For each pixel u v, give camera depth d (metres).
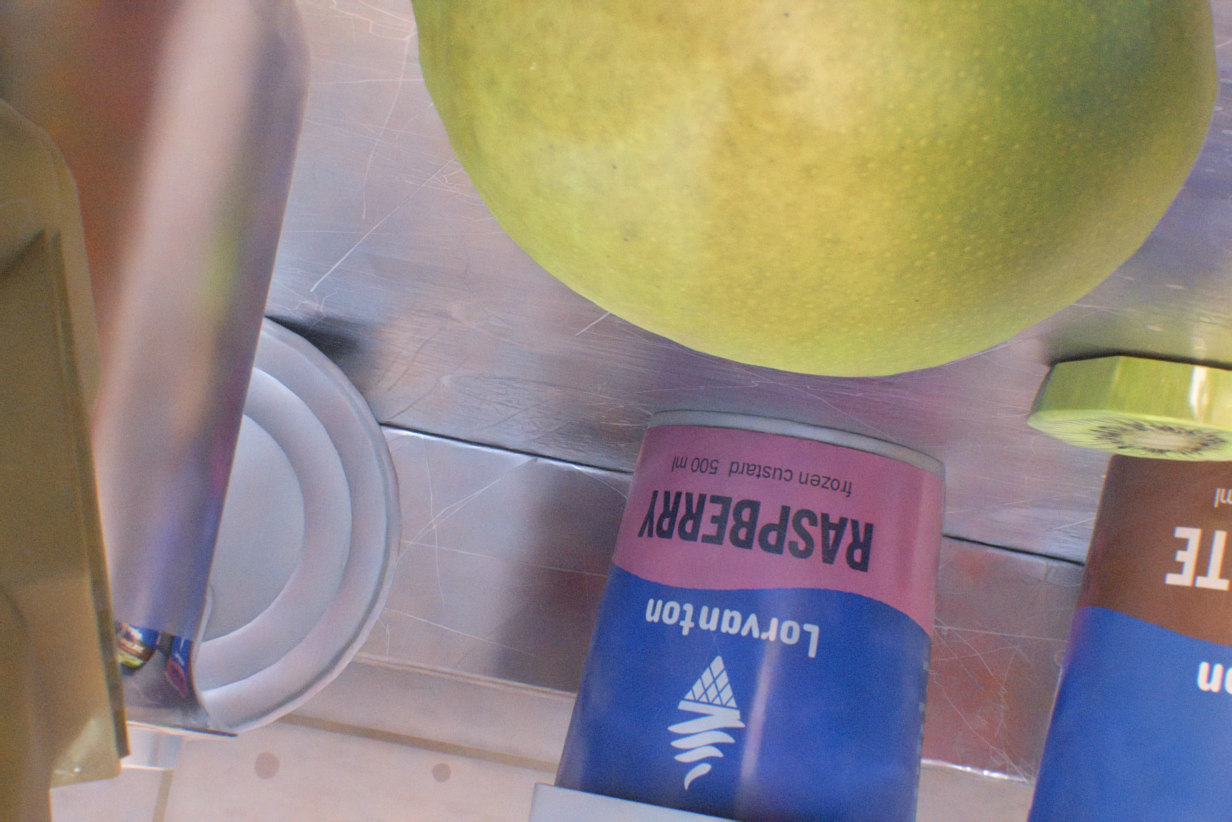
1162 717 0.507
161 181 0.256
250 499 0.597
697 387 0.586
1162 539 0.520
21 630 0.147
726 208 0.181
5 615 0.146
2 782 0.139
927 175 0.179
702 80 0.175
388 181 0.429
